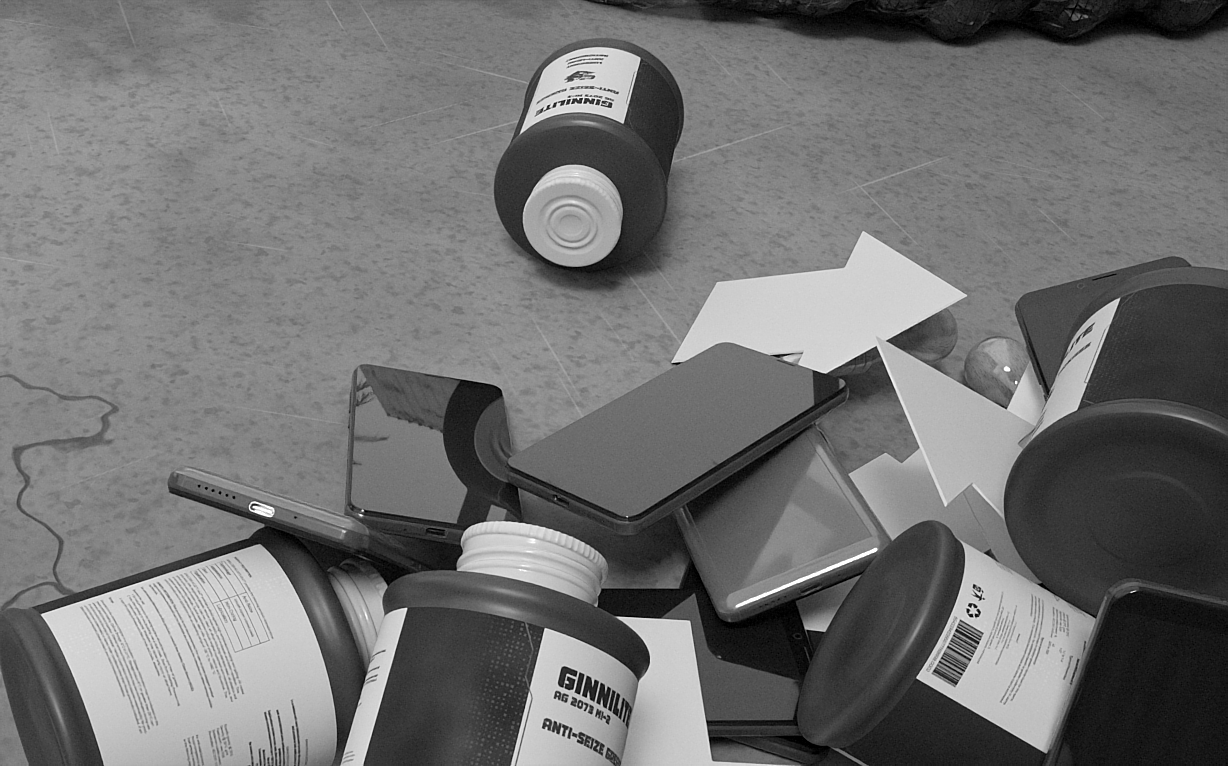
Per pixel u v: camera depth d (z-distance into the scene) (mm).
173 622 494
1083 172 963
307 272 803
